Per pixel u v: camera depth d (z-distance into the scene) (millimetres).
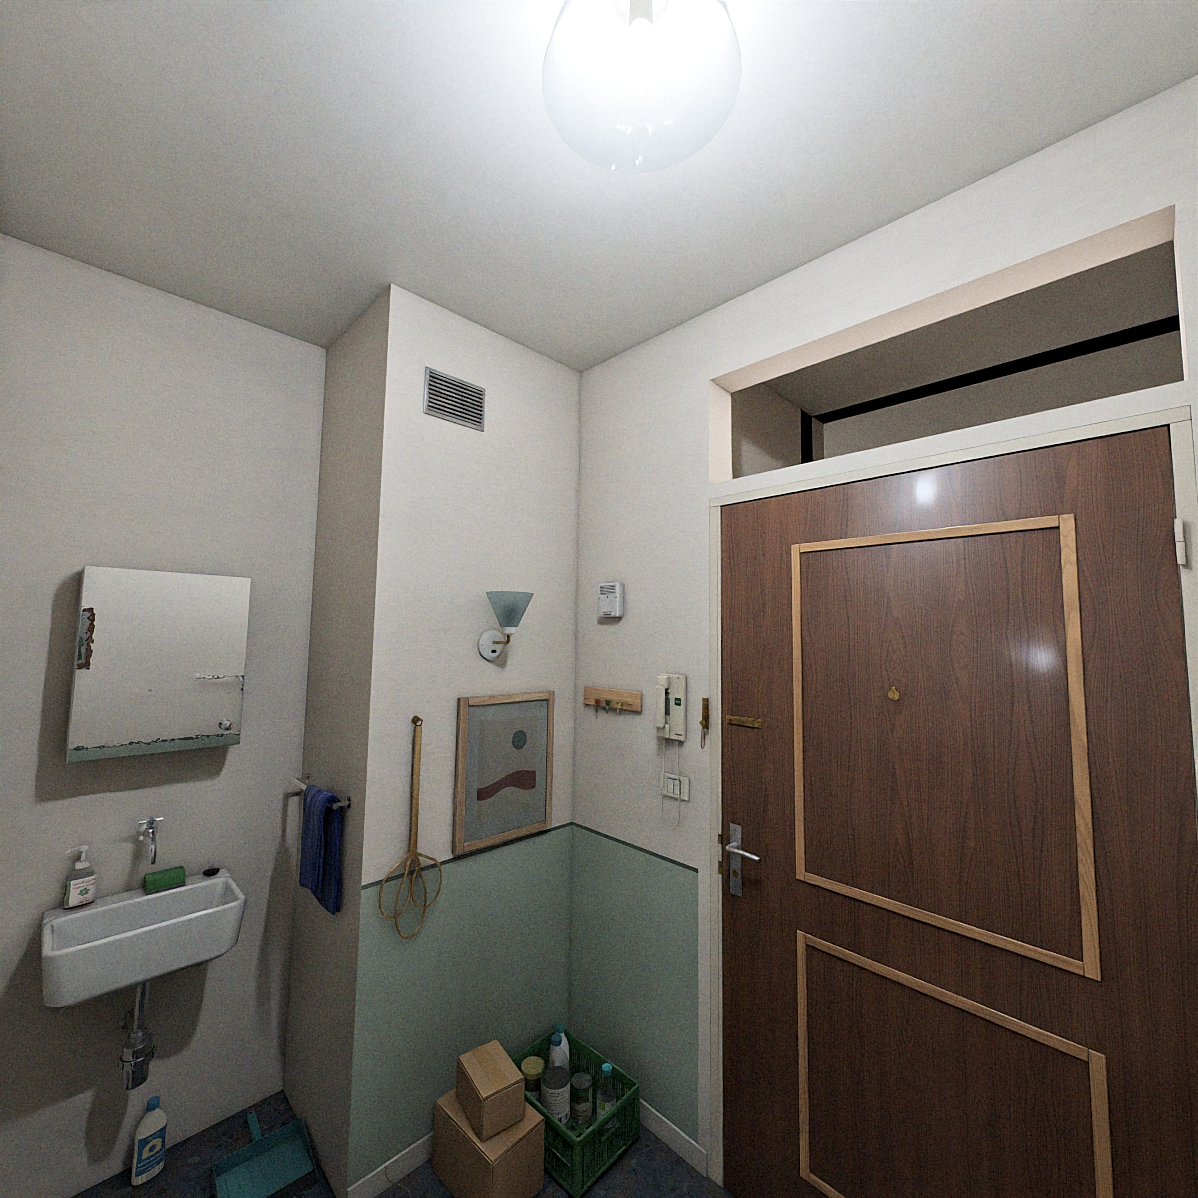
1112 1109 1085
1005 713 1250
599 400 2291
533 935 2071
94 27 1045
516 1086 1641
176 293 1869
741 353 1814
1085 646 1161
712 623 1822
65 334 1683
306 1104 1824
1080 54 1065
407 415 1815
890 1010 1373
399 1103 1688
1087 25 1015
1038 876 1189
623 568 2127
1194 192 1091
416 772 1744
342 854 1755
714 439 1905
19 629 1584
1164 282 1731
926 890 1336
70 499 1673
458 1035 1836
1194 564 1057
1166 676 1073
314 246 1630
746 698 1715
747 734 1704
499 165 1338
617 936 2020
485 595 1994
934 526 1378
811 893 1531
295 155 1319
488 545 2013
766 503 1713
